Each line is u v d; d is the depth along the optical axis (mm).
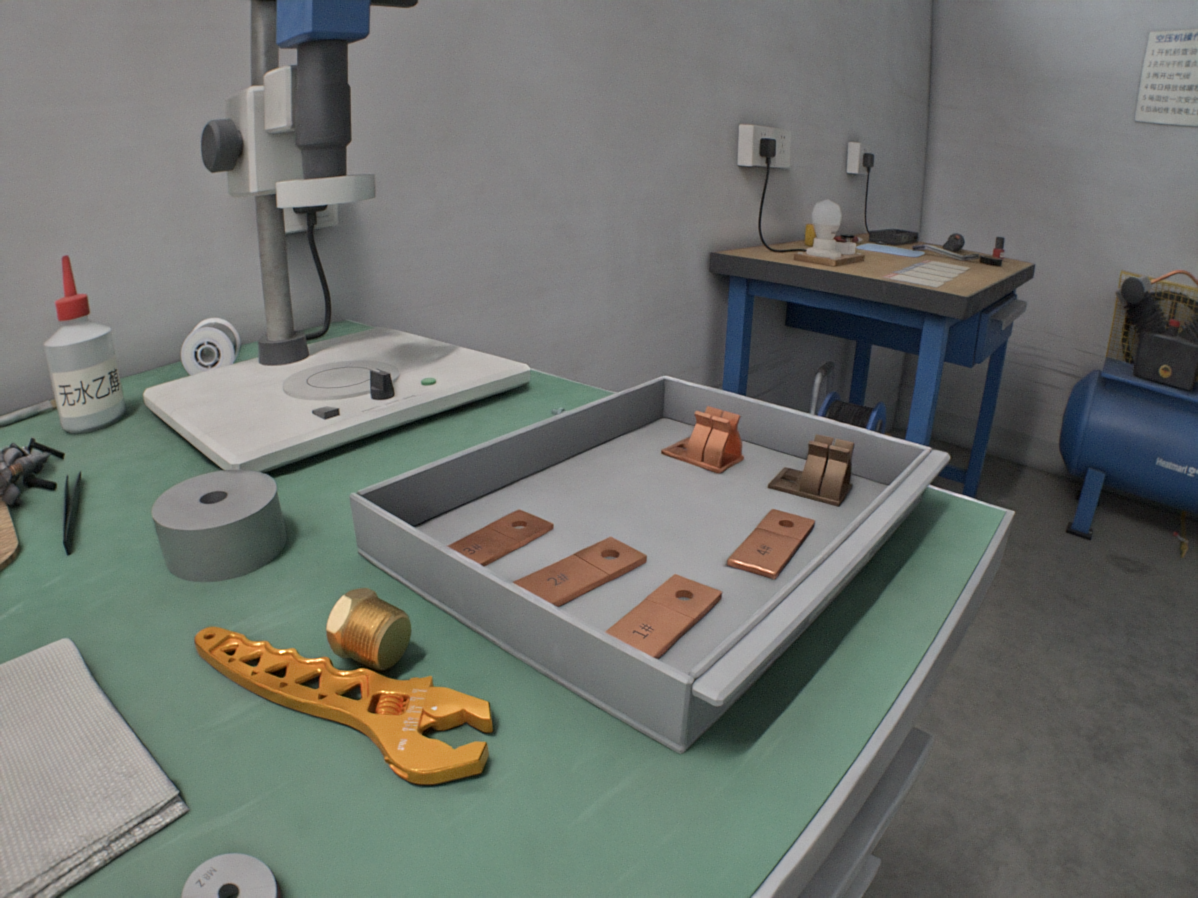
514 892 186
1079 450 1902
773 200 1563
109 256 600
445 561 299
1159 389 1712
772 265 1330
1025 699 1327
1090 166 1969
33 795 185
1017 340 2347
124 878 170
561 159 1044
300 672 263
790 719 255
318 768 225
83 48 512
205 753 224
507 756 238
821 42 1555
